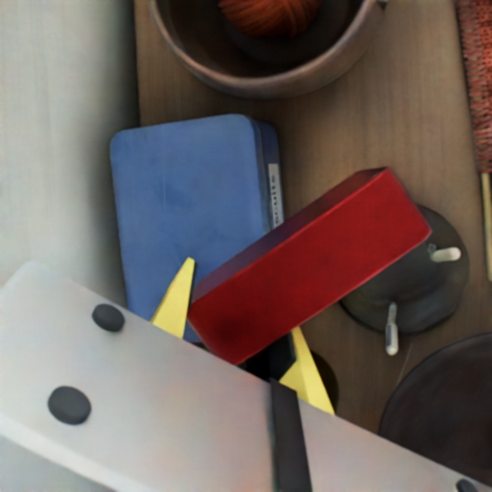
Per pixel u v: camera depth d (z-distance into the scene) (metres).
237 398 0.089
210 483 0.068
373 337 0.385
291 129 0.394
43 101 0.362
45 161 0.365
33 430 0.061
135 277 0.384
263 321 0.162
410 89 0.352
